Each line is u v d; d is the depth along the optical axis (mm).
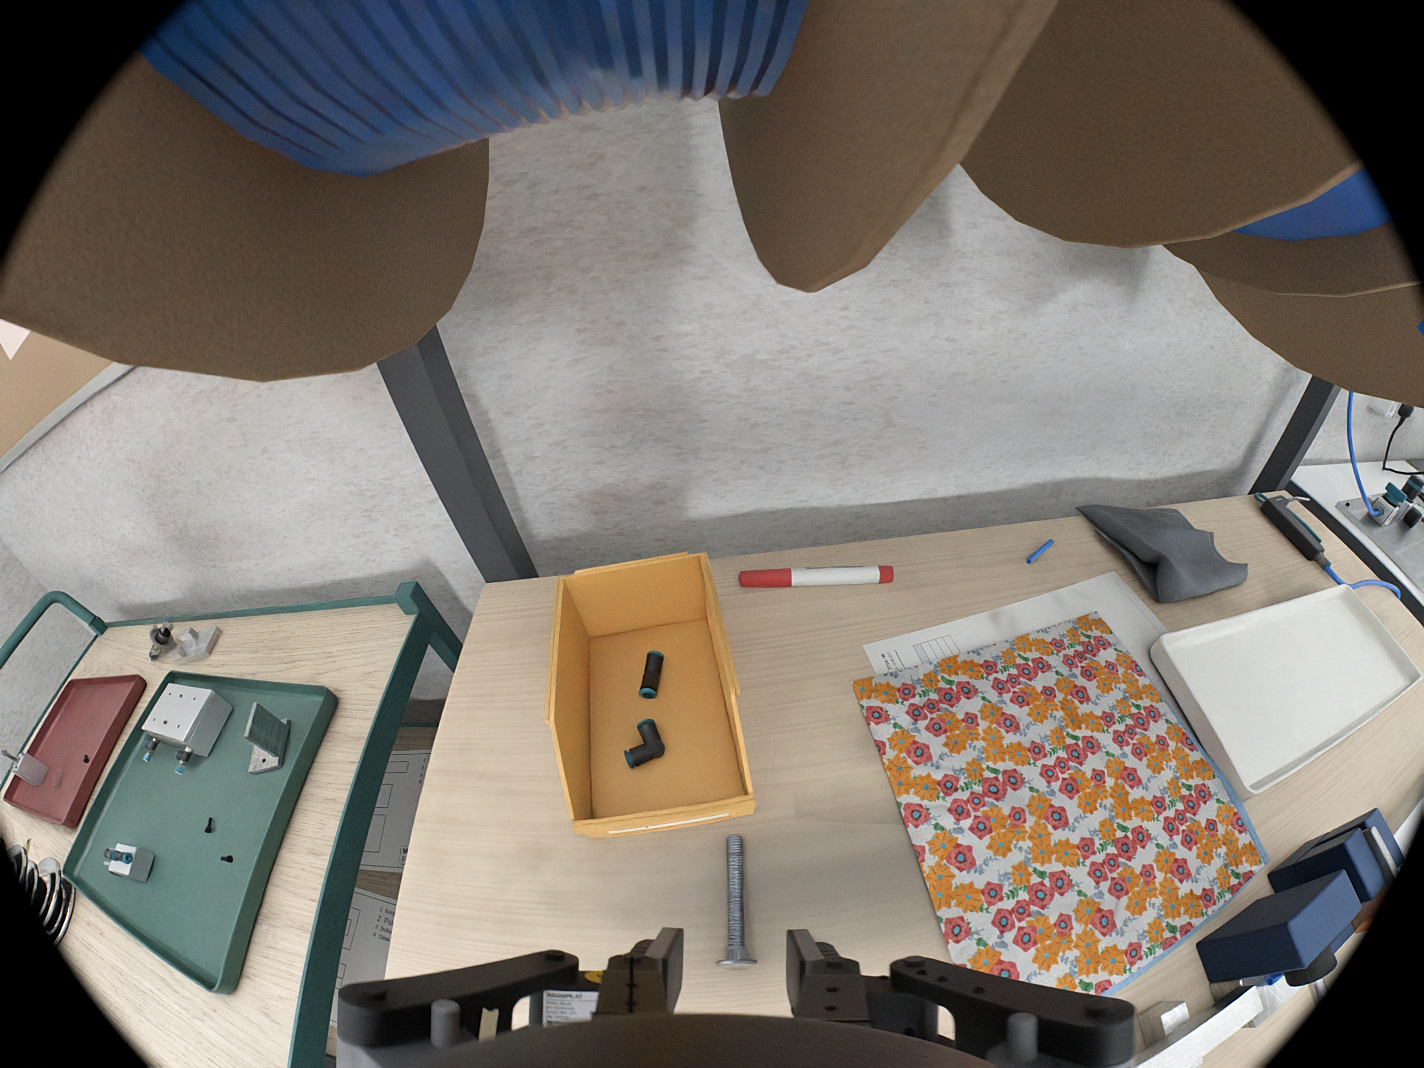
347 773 319
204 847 243
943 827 232
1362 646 221
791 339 374
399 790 603
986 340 375
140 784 275
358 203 91
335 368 91
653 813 232
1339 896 78
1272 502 380
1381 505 316
